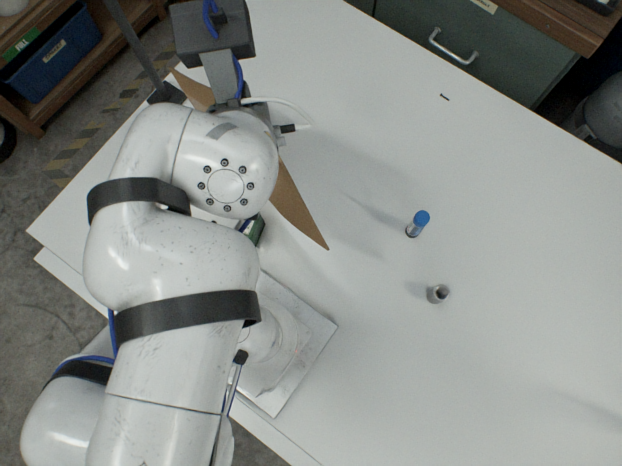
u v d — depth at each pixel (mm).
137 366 292
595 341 820
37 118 1697
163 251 312
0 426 1495
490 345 819
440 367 810
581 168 907
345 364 812
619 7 834
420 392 799
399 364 812
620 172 904
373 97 952
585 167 907
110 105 1801
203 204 366
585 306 836
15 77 1542
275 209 889
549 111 1781
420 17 1062
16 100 1697
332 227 879
